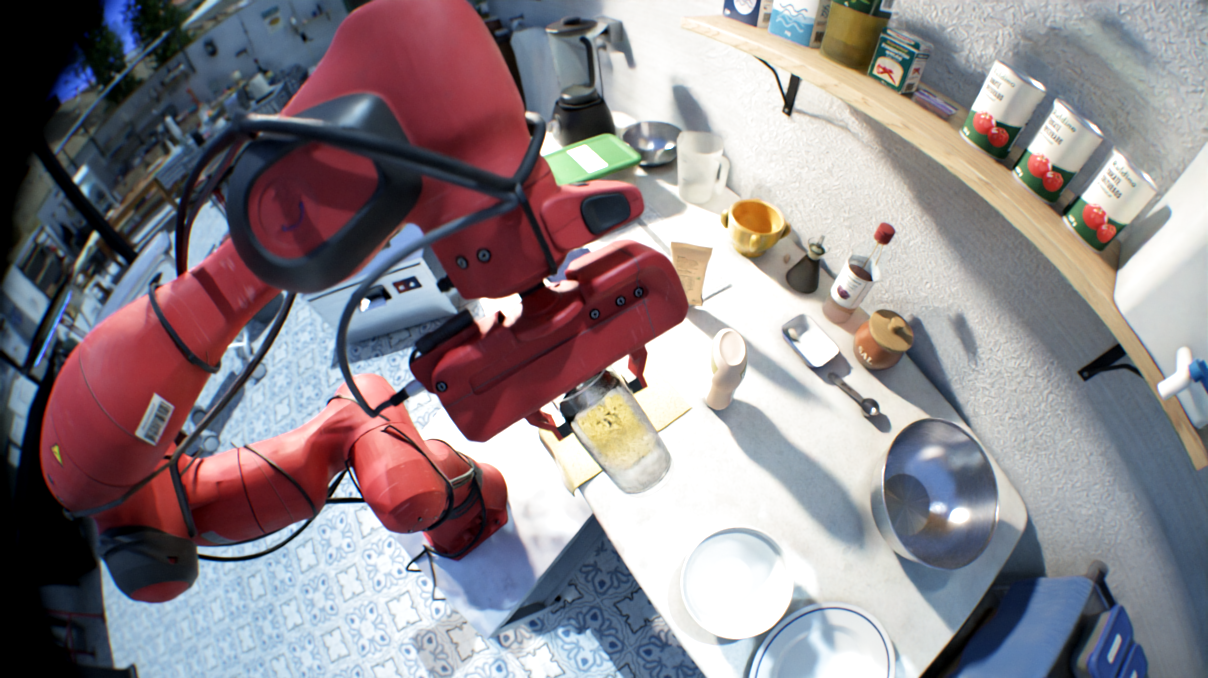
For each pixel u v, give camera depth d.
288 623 0.961
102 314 0.628
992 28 0.303
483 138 0.161
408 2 0.109
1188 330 0.153
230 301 0.183
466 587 0.649
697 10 0.730
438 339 0.229
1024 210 0.284
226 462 0.261
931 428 0.589
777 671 0.482
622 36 1.018
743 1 0.483
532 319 0.247
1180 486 0.268
